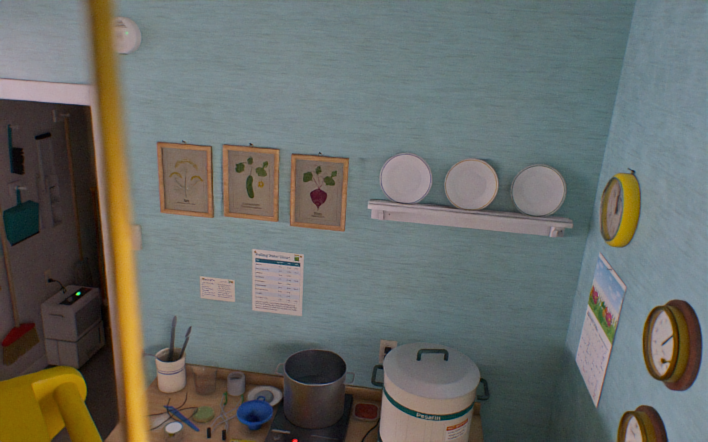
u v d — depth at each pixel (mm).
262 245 2268
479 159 2039
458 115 2000
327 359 2294
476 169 2044
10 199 3438
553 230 2037
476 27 1901
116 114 228
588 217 2051
